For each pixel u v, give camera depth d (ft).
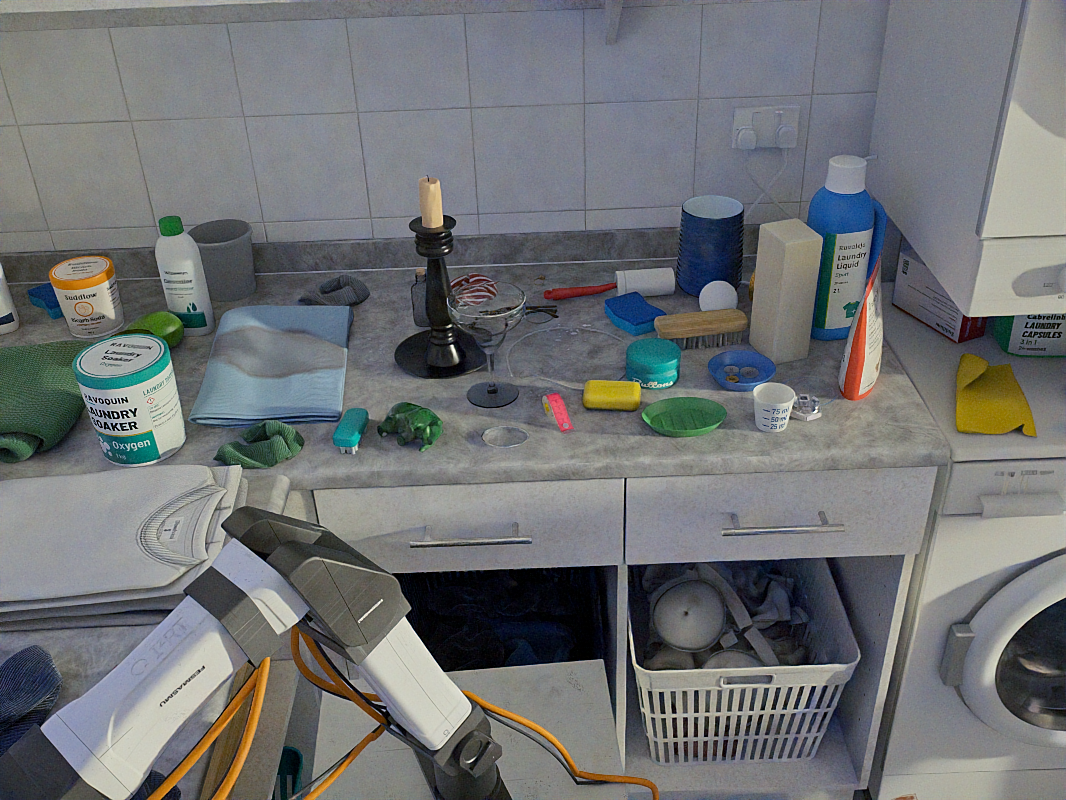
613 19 5.575
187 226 6.497
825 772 6.390
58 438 5.028
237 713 4.748
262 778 4.778
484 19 5.872
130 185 6.351
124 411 4.745
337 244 6.532
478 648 6.439
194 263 5.757
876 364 5.176
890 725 6.213
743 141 6.119
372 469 4.861
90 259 6.026
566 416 5.095
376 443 5.023
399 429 5.005
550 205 6.464
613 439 4.984
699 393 5.297
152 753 2.402
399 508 5.060
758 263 5.420
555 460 4.863
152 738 2.390
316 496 5.013
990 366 5.699
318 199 6.418
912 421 5.026
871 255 5.621
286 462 4.917
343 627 2.630
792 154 6.317
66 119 6.131
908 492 5.061
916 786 6.456
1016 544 5.427
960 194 4.907
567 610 6.783
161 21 5.858
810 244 5.175
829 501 5.082
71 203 6.405
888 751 6.278
